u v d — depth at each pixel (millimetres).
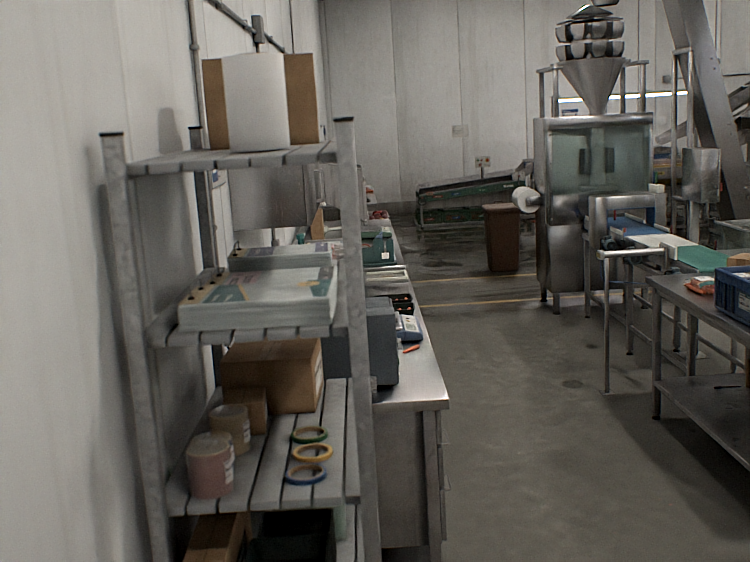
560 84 14851
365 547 1778
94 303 1596
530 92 14870
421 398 2783
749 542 3445
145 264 1985
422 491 2927
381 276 4527
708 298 4115
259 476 1920
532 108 14925
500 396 5366
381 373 2893
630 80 14857
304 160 1653
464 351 6409
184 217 2454
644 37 14717
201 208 2497
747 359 4540
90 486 1509
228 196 3295
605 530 3614
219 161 1651
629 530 3602
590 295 7000
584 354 6141
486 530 3679
